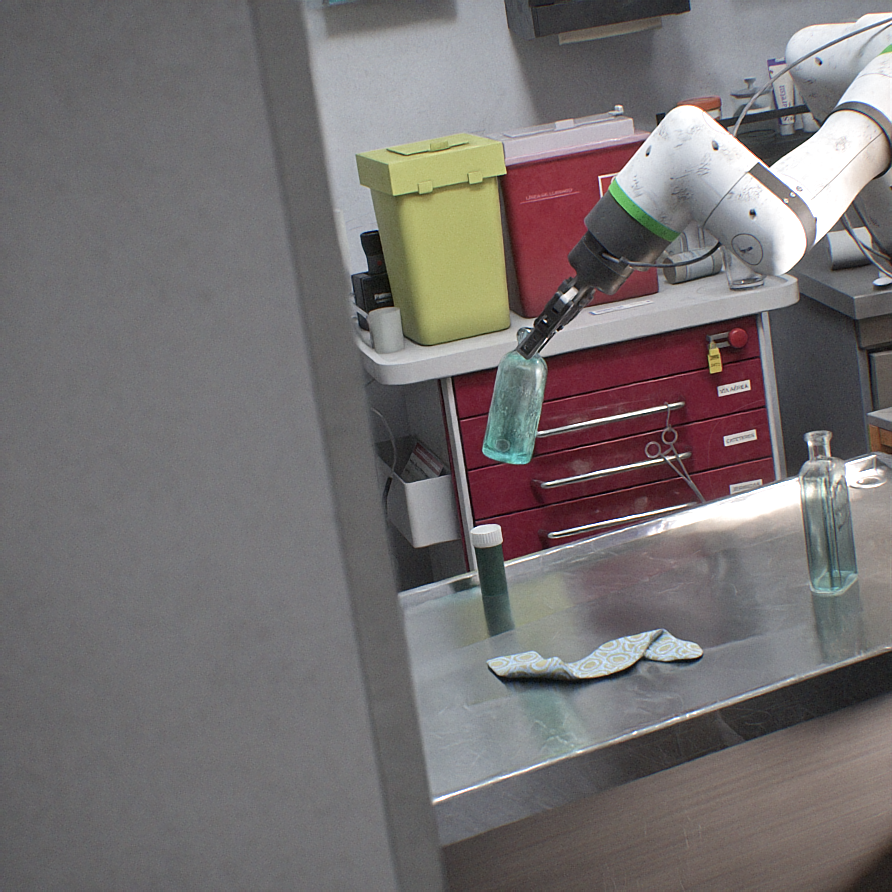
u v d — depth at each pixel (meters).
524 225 4.211
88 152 0.906
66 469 0.930
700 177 2.857
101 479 0.934
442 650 2.886
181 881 0.976
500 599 3.040
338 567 0.960
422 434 4.432
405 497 4.199
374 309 4.336
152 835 0.970
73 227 0.911
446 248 4.126
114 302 0.920
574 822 2.496
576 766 2.482
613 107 4.606
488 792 2.441
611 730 2.564
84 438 0.929
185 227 0.919
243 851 0.978
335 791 0.980
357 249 4.572
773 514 3.212
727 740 2.560
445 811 2.423
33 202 0.906
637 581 3.024
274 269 0.929
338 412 0.946
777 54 4.644
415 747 0.983
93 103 0.902
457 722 2.651
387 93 4.518
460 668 2.816
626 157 4.223
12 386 0.919
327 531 0.956
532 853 2.480
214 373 0.933
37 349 0.918
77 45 0.896
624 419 4.126
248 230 0.923
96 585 0.943
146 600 0.948
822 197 2.880
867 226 3.376
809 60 3.222
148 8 0.898
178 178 0.914
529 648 2.847
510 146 4.189
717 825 2.576
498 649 2.860
